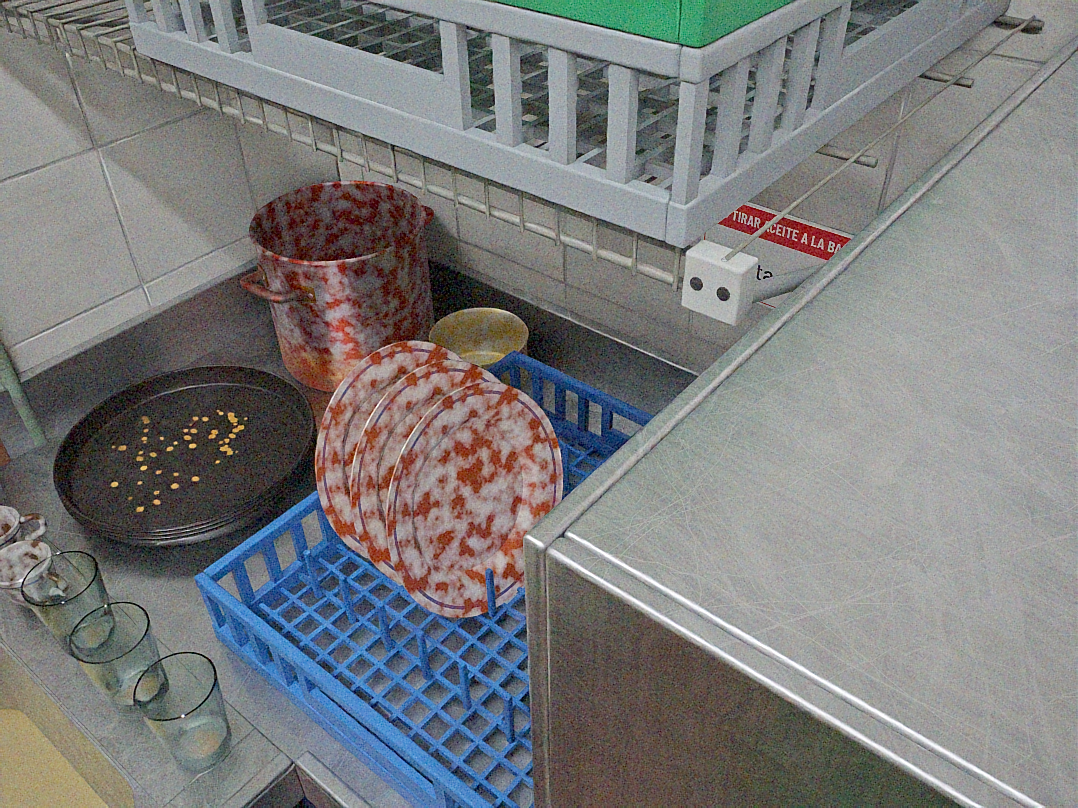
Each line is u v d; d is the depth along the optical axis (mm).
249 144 1344
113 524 1064
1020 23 764
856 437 349
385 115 565
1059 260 447
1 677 1124
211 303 1372
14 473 1199
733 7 416
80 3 1088
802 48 496
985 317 410
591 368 1304
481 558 999
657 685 305
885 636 279
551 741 380
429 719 898
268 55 614
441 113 536
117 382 1300
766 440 348
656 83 620
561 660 339
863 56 563
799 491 327
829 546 307
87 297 1240
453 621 1005
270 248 1324
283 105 639
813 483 330
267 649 967
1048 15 756
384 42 689
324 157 1461
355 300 1220
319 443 939
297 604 1009
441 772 763
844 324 408
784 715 268
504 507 1017
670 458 341
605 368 1285
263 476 1160
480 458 982
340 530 969
